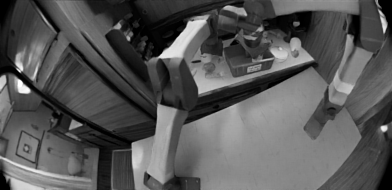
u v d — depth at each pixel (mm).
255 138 362
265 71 536
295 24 385
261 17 183
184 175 364
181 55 228
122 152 1552
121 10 428
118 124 724
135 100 553
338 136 218
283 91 413
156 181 250
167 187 246
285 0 131
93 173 1348
